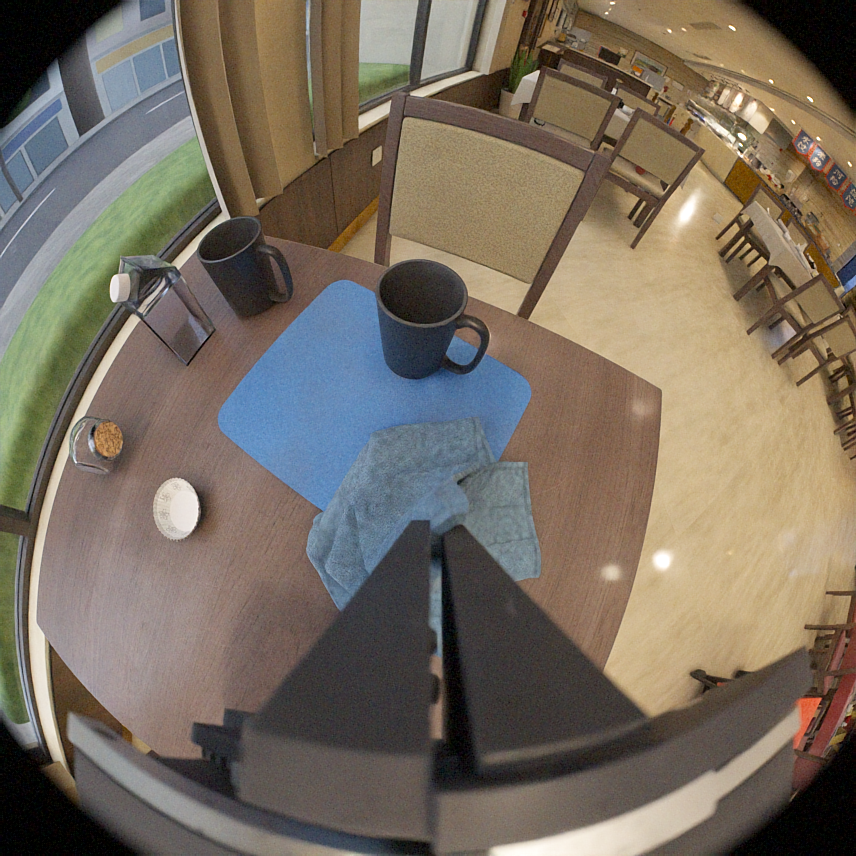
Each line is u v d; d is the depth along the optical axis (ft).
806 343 4.581
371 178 4.294
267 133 1.749
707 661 3.094
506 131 1.456
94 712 1.157
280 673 0.893
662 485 3.996
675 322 5.176
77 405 1.608
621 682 3.004
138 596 0.874
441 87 4.292
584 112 3.597
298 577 1.032
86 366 1.636
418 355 1.107
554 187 1.659
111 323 1.782
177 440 1.122
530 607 0.165
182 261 2.143
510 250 2.189
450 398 1.309
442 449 1.201
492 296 4.662
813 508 4.358
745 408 4.810
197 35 0.533
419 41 3.056
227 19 0.580
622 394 1.440
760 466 4.413
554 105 3.709
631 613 3.353
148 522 0.991
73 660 0.612
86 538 0.888
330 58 1.653
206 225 2.310
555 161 1.514
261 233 1.048
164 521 0.979
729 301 6.008
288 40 1.260
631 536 1.214
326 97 2.099
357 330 1.365
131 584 0.884
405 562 0.239
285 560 1.045
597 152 1.378
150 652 0.796
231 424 1.167
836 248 7.468
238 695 0.823
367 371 1.307
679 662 3.104
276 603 0.987
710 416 4.554
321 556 1.015
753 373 5.241
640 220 5.990
